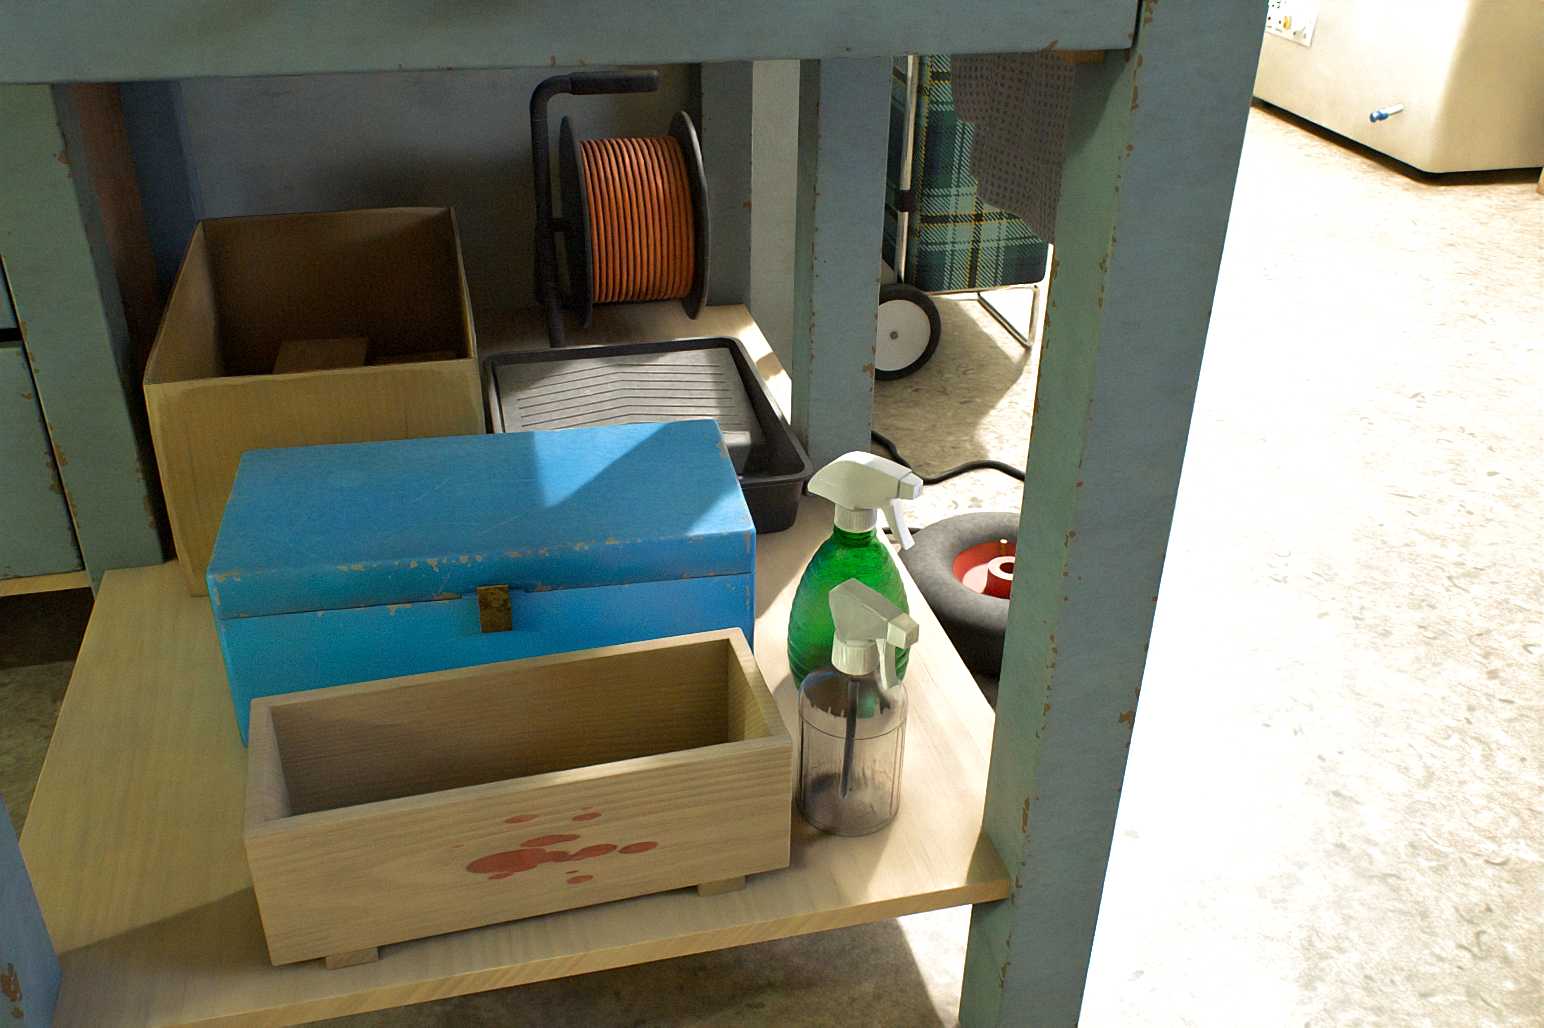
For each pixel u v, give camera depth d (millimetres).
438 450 1096
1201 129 665
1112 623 808
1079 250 718
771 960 1100
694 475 1069
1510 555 1665
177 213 1565
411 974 831
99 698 1055
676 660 940
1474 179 3066
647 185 1519
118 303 1149
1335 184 3010
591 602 1000
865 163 1197
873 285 1256
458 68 570
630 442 1115
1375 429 1958
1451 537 1700
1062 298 743
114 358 1122
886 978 1086
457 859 817
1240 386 2077
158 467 1111
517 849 827
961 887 903
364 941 828
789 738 850
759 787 857
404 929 832
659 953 864
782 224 1829
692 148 1516
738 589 1019
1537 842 1235
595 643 1018
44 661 1422
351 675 991
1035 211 997
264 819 784
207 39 542
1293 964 1107
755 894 893
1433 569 1634
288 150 1632
